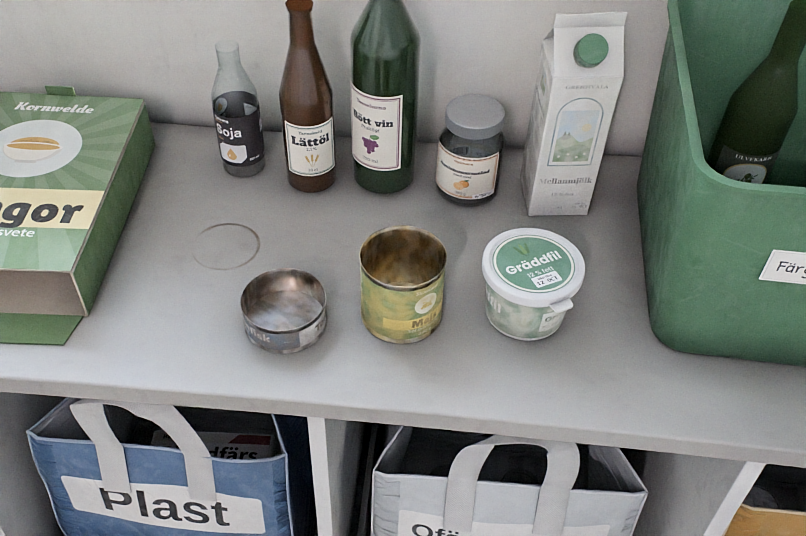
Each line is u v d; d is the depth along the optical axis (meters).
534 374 0.816
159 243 0.936
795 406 0.795
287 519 1.096
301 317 0.858
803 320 0.771
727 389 0.807
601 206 0.984
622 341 0.845
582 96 0.853
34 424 1.155
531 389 0.804
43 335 0.843
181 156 1.041
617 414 0.786
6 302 0.872
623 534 1.062
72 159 0.928
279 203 0.983
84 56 1.044
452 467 0.966
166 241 0.938
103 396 0.818
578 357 0.831
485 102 0.936
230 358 0.827
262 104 1.066
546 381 0.810
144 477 1.066
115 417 1.263
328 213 0.972
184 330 0.851
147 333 0.848
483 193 0.965
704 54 0.906
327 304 0.876
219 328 0.853
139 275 0.902
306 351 0.833
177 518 1.104
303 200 0.987
